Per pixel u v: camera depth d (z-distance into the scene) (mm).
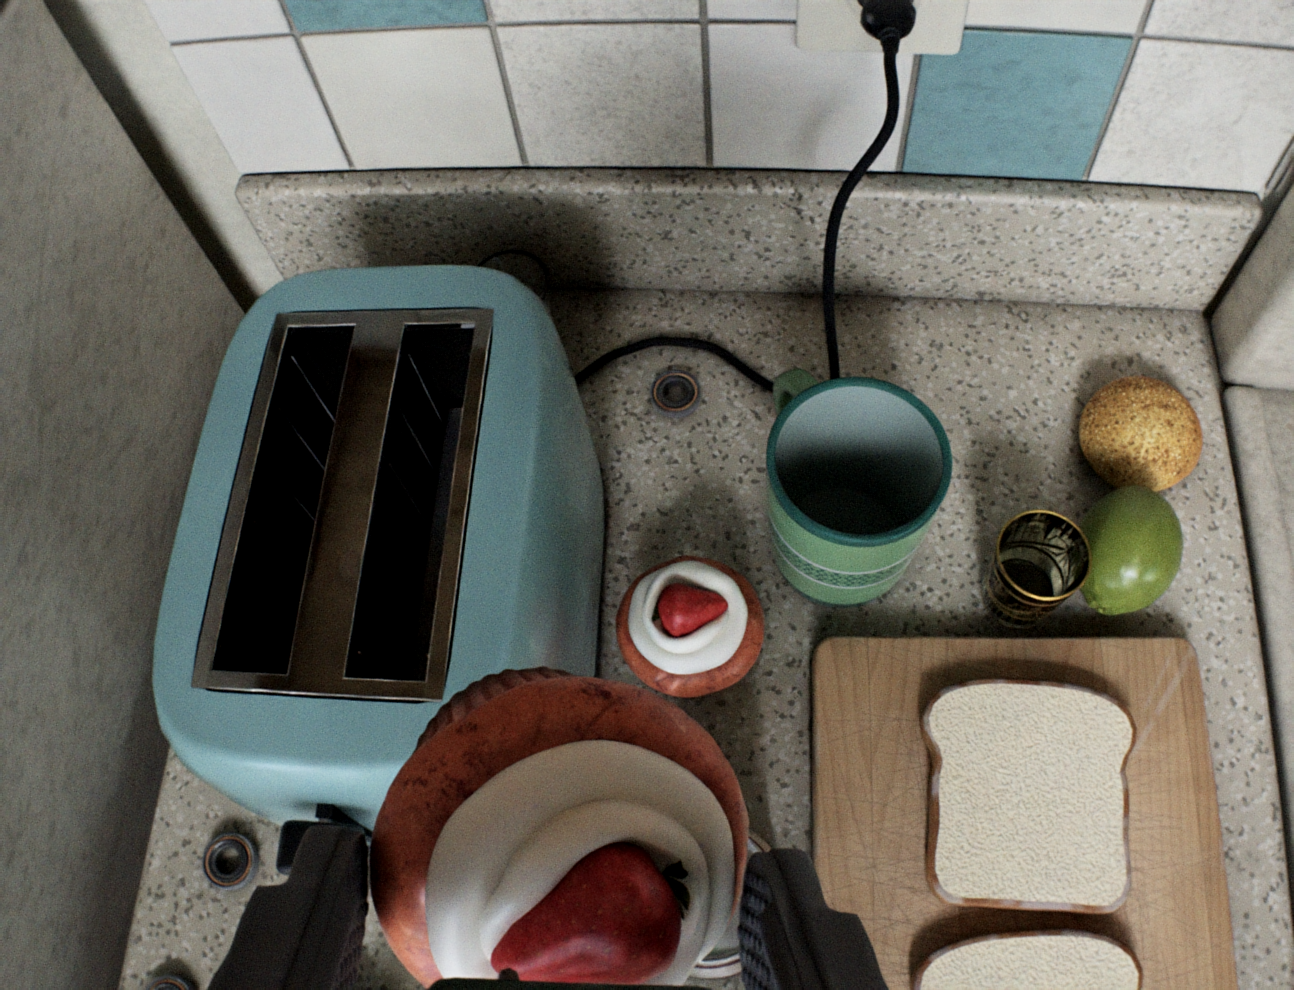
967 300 672
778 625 587
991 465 619
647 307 690
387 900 190
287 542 479
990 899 483
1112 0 470
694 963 192
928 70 524
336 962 154
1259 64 489
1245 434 613
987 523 603
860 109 554
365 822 433
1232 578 574
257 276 750
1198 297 640
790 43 518
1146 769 515
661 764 191
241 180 641
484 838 179
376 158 620
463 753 191
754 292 688
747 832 210
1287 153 543
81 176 534
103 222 557
